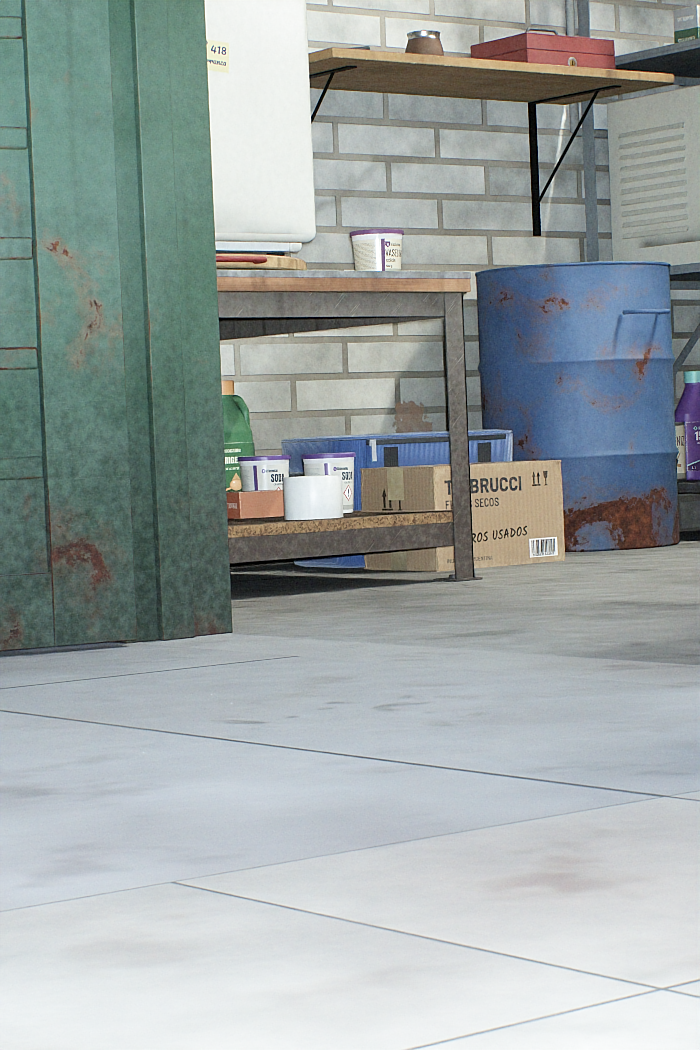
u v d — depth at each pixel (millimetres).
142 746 2042
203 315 3177
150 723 2208
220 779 1823
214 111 3988
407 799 1684
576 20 5392
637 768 1788
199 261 3173
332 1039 1023
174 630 3136
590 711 2156
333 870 1421
